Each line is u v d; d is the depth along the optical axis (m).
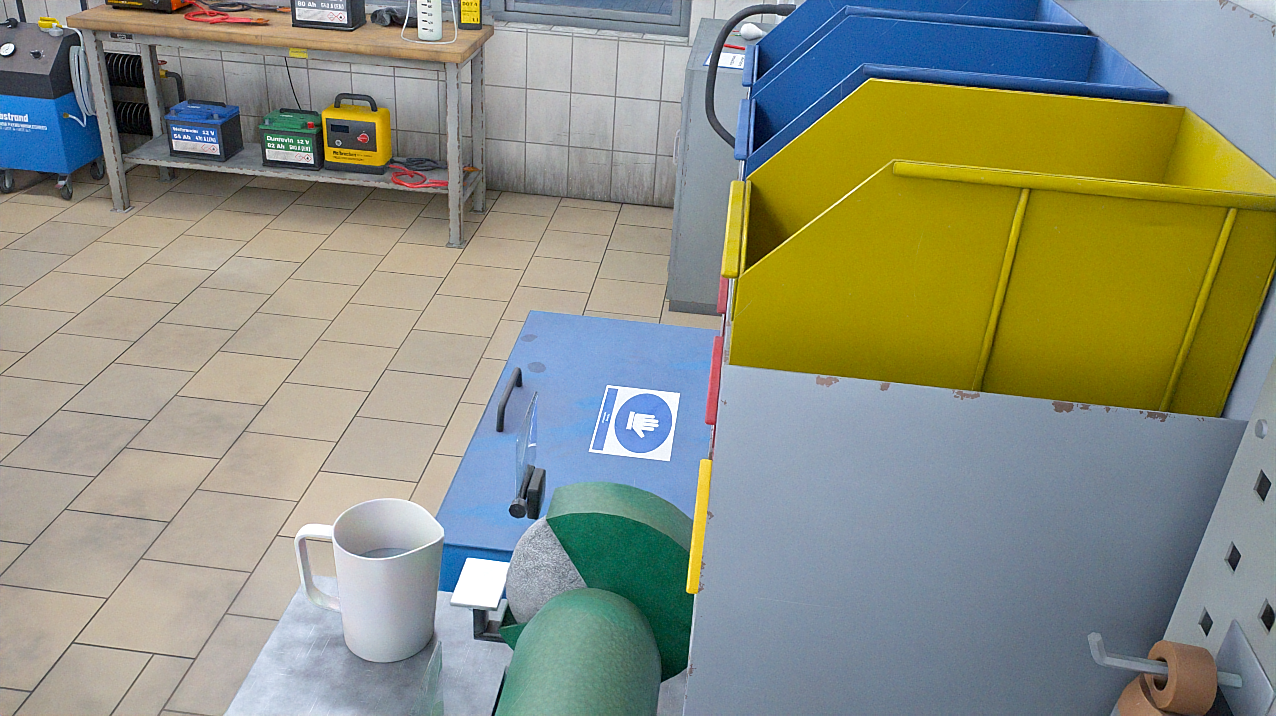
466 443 3.185
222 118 4.465
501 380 1.761
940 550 0.537
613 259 4.435
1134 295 0.503
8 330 3.608
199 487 2.919
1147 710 0.456
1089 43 0.767
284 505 2.872
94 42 4.214
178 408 3.255
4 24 4.515
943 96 0.614
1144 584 0.533
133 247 4.248
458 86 4.135
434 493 2.960
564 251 4.476
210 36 4.108
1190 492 0.505
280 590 2.584
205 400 3.303
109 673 2.324
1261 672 0.438
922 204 0.494
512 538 1.407
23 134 4.501
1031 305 0.511
